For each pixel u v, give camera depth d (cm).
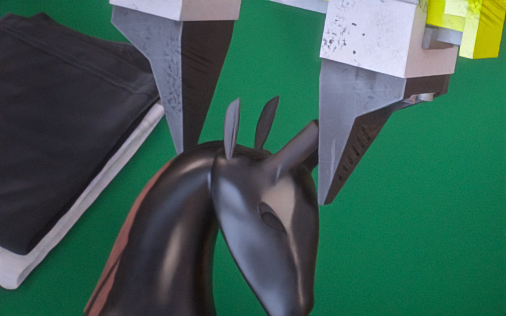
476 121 98.7
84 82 100.7
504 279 90.8
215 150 56.8
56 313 91.2
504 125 98.4
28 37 103.7
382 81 52.8
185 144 59.2
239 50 104.0
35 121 98.8
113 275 57.0
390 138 98.3
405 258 92.2
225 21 59.9
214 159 56.4
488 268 91.4
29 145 97.6
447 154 97.1
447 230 93.4
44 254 93.6
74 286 92.3
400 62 52.2
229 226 56.1
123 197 96.5
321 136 54.9
